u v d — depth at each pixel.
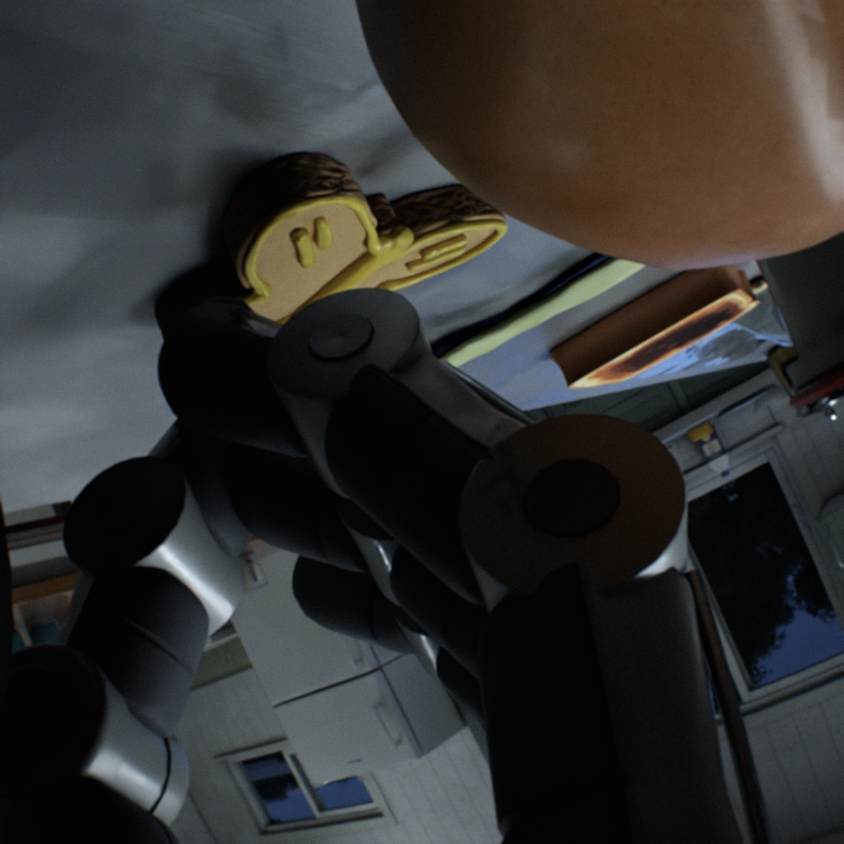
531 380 0.512
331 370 0.108
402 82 0.078
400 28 0.072
